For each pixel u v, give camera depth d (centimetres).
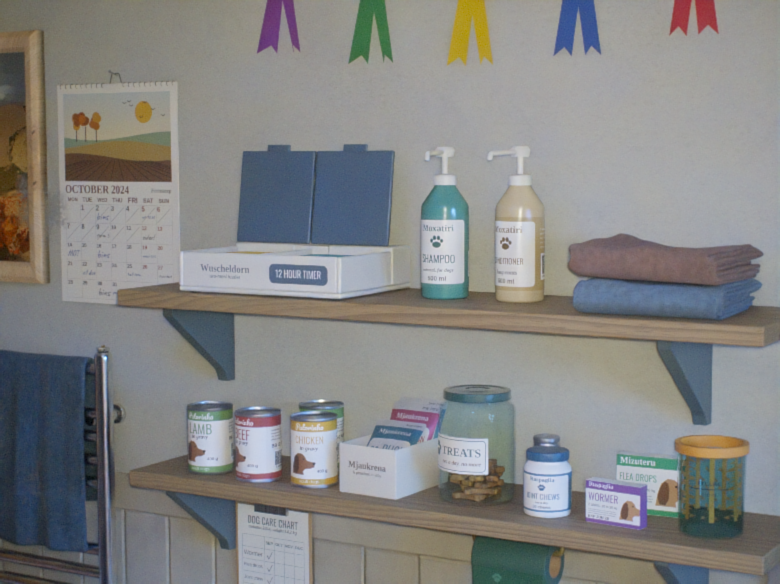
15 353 276.6
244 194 249.0
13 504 277.3
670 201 220.0
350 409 251.7
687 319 197.4
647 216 222.0
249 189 248.6
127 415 276.9
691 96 217.1
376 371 248.5
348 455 230.2
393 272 235.9
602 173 225.1
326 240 240.6
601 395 228.2
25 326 288.2
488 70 233.4
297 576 259.3
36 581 278.6
